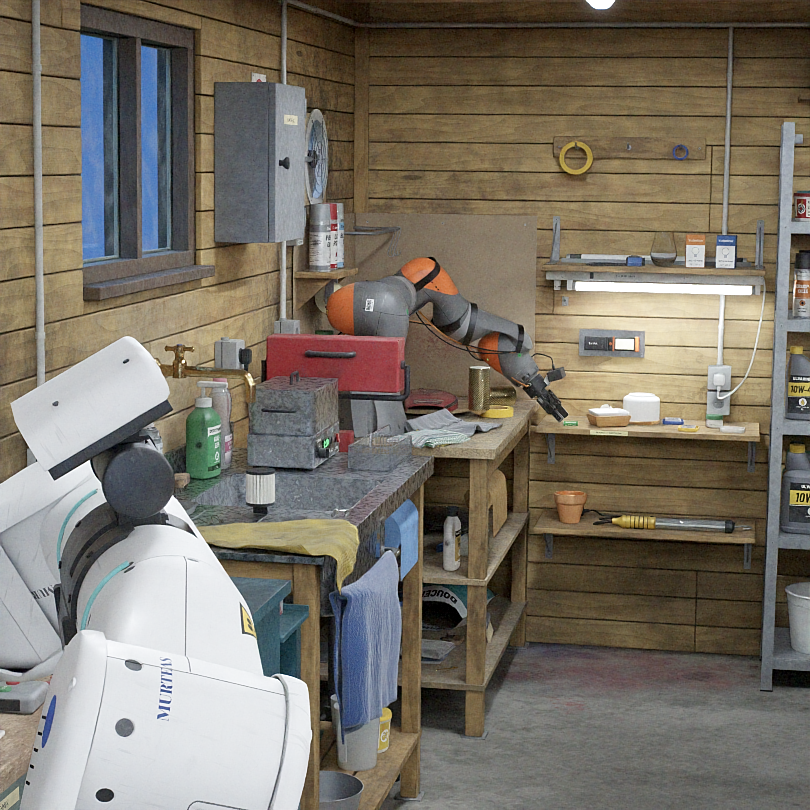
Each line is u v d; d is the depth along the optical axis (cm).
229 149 441.6
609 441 596.3
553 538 604.5
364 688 345.9
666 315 586.8
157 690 95.4
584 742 506.0
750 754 496.8
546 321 594.9
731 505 591.2
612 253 587.7
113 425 112.2
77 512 129.1
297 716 97.6
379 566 364.2
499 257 594.1
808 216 539.2
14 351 325.9
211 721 95.6
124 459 113.2
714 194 578.7
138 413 112.5
